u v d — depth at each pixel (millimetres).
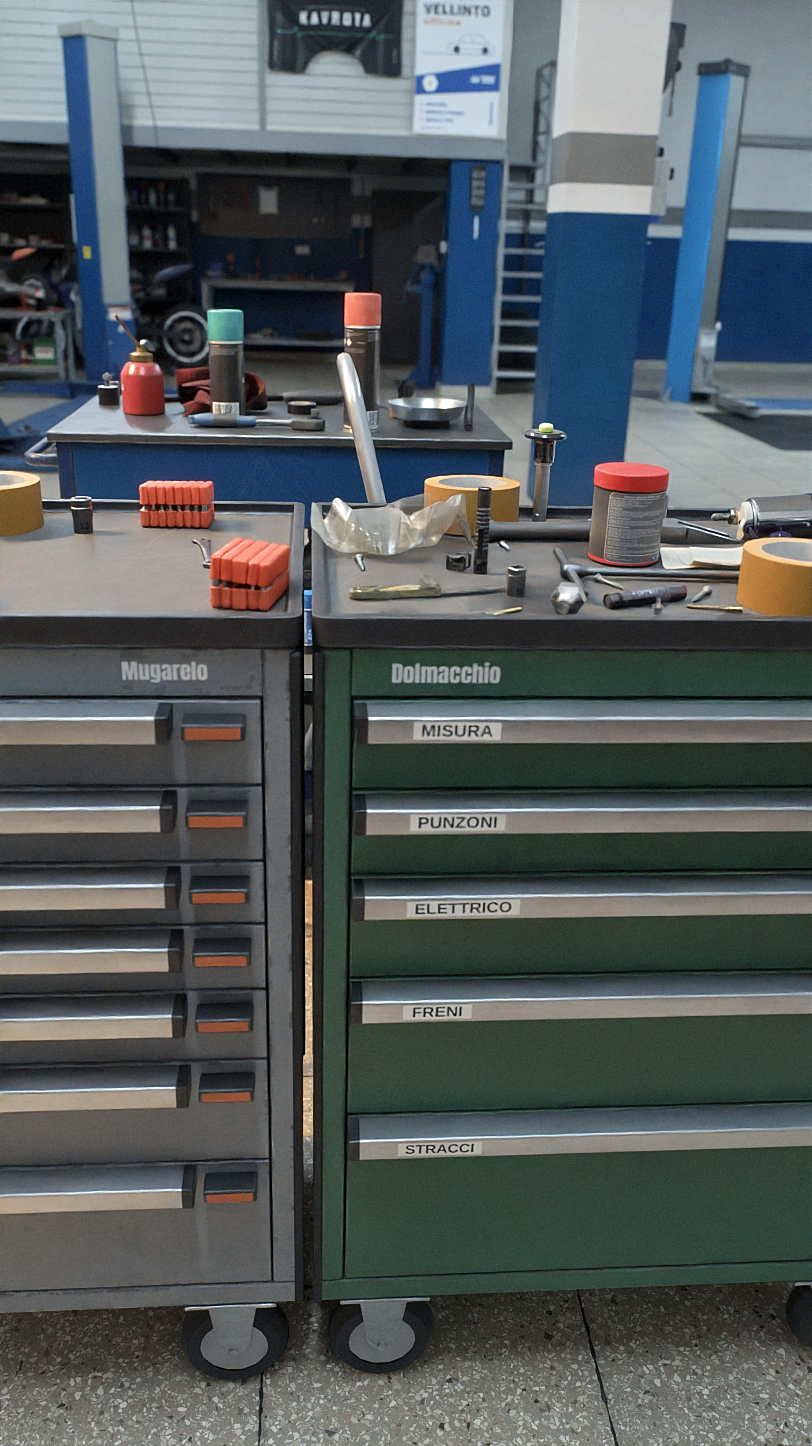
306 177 12073
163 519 1270
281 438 2009
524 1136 1148
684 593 1065
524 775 1029
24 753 985
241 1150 1171
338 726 997
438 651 977
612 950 1109
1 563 1120
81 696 979
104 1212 1189
